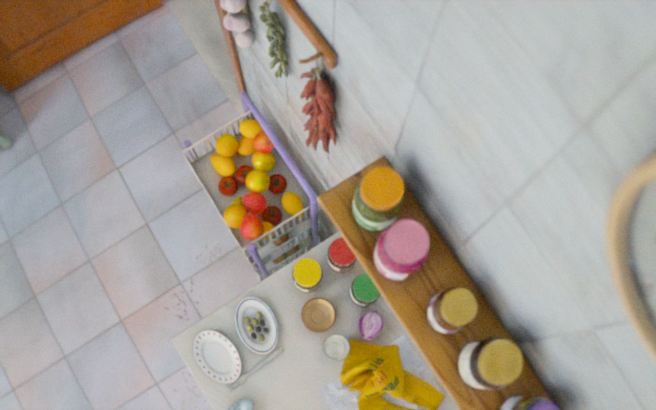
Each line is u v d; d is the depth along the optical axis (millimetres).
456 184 856
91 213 2561
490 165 720
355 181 1068
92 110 2705
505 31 529
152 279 2480
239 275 2488
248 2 1345
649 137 423
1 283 2464
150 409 2324
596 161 509
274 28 1147
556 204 621
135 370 2369
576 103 490
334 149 1418
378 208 918
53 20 2495
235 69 1977
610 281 595
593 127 487
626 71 407
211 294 2464
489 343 870
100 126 2681
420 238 901
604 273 599
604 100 451
